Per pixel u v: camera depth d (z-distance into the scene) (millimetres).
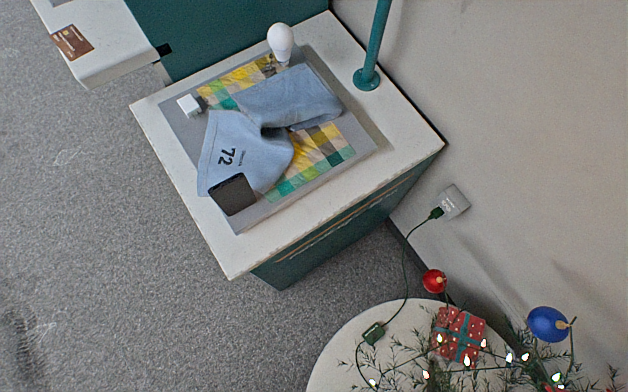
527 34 522
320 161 739
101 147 1645
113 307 1410
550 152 599
